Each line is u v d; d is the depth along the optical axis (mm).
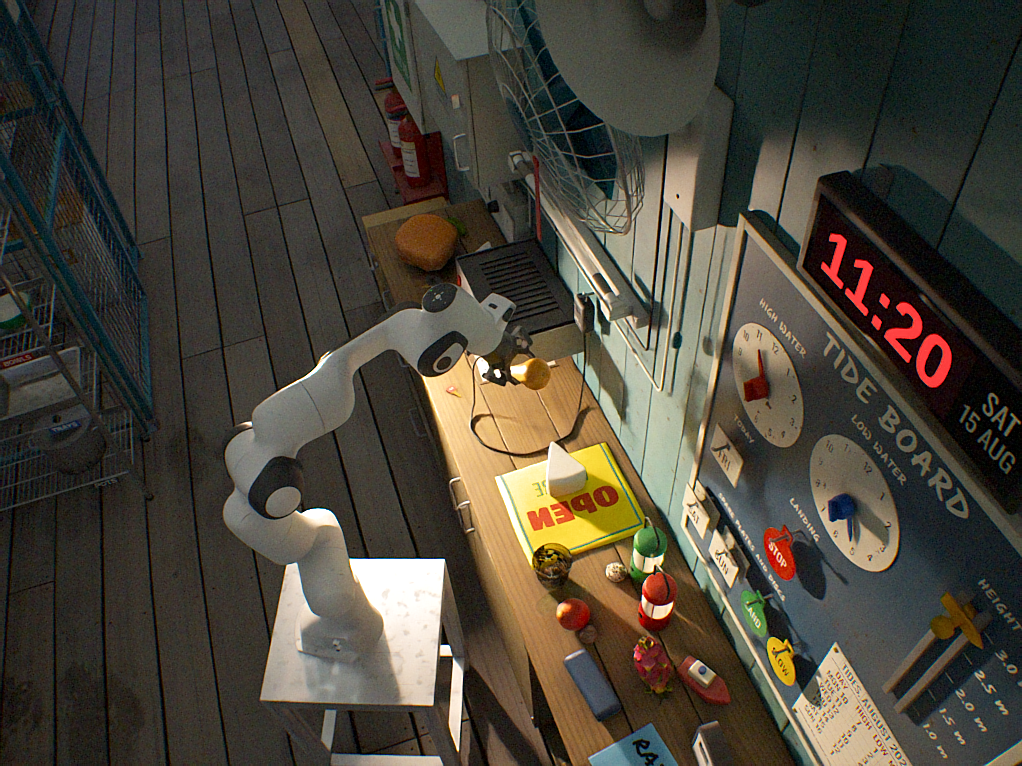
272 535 1512
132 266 3701
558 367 2261
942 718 978
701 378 1475
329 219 4227
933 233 792
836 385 1023
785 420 1177
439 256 2477
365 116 4921
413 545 2912
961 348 738
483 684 2549
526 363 1747
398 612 1990
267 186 4475
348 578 1659
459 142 2145
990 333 710
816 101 910
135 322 3517
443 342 1521
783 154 1010
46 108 3070
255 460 1422
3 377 2767
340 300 3799
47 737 2481
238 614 2754
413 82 2492
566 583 1834
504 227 2381
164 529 3003
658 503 1927
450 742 2088
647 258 1555
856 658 1160
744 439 1335
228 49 5745
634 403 1886
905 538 963
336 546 1696
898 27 747
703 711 1610
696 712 1617
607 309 1619
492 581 2234
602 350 2004
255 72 5450
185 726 2496
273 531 1510
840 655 1203
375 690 1859
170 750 2445
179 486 3134
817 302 1002
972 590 860
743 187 1132
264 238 4156
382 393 3392
